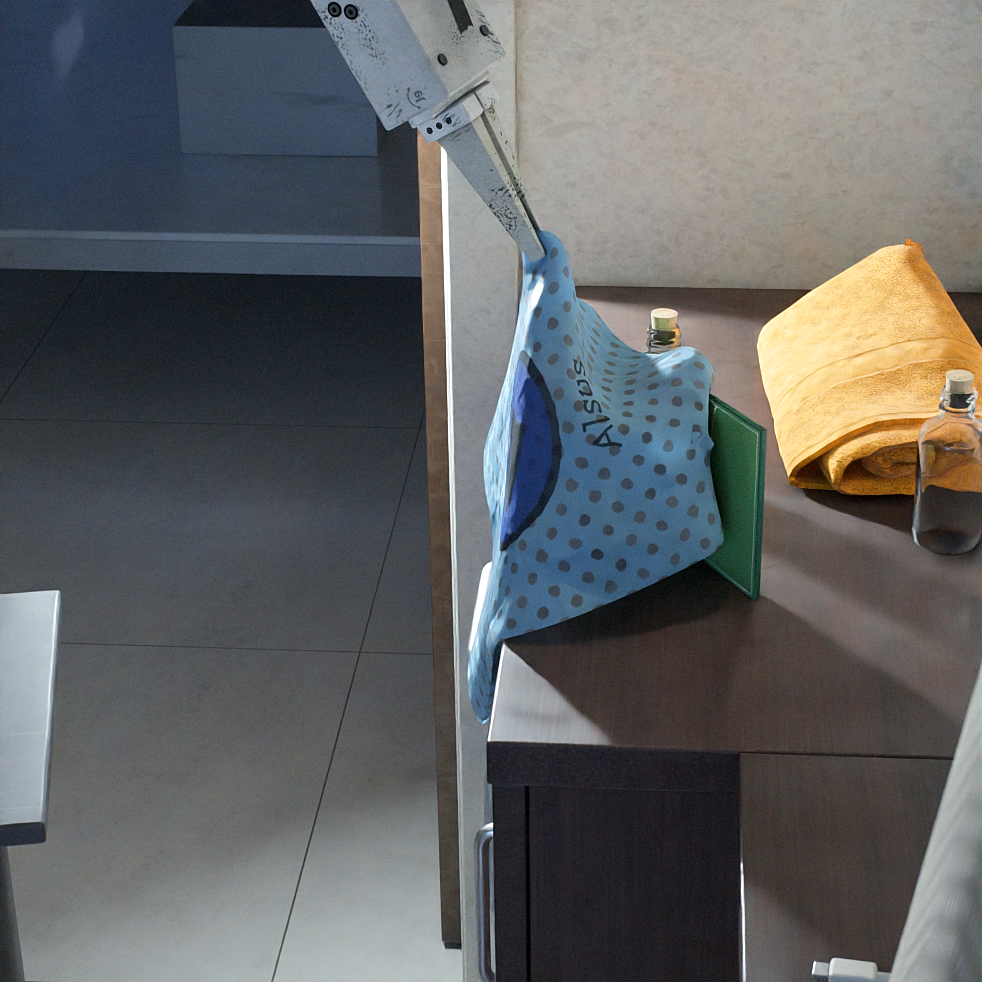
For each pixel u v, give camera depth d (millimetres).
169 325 3473
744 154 1601
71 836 2281
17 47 4006
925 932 589
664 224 1629
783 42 1563
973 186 1597
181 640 2624
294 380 3281
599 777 1104
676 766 1097
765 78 1576
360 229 3154
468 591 1752
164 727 2459
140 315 3511
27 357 3370
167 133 3553
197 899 2185
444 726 2003
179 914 2165
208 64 3396
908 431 1309
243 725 2460
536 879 1138
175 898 2187
